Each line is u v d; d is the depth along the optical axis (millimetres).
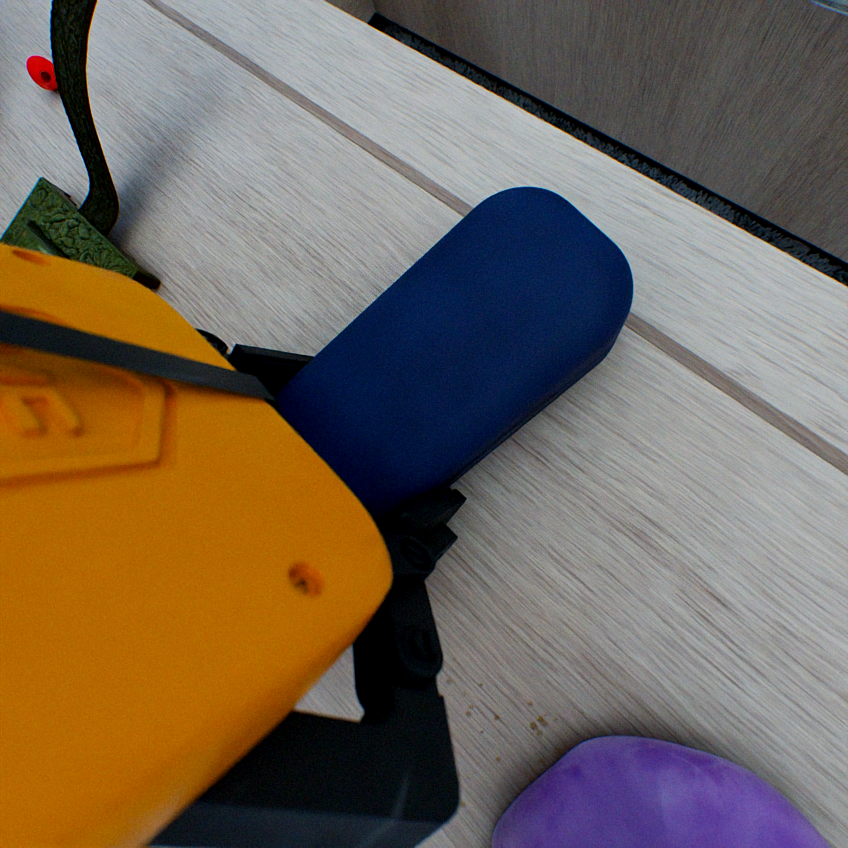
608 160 153
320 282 181
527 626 142
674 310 141
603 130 613
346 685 157
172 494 51
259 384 87
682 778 106
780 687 121
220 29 215
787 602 123
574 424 145
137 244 214
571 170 156
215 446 63
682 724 127
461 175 168
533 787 124
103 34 241
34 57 232
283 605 50
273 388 143
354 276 176
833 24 350
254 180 197
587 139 684
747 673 124
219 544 50
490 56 650
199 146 210
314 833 56
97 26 243
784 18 368
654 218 146
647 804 103
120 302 81
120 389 62
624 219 149
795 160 460
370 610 63
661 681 130
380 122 182
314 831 56
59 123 243
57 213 212
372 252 175
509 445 151
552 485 145
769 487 128
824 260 577
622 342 144
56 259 81
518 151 163
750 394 132
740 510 129
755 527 128
